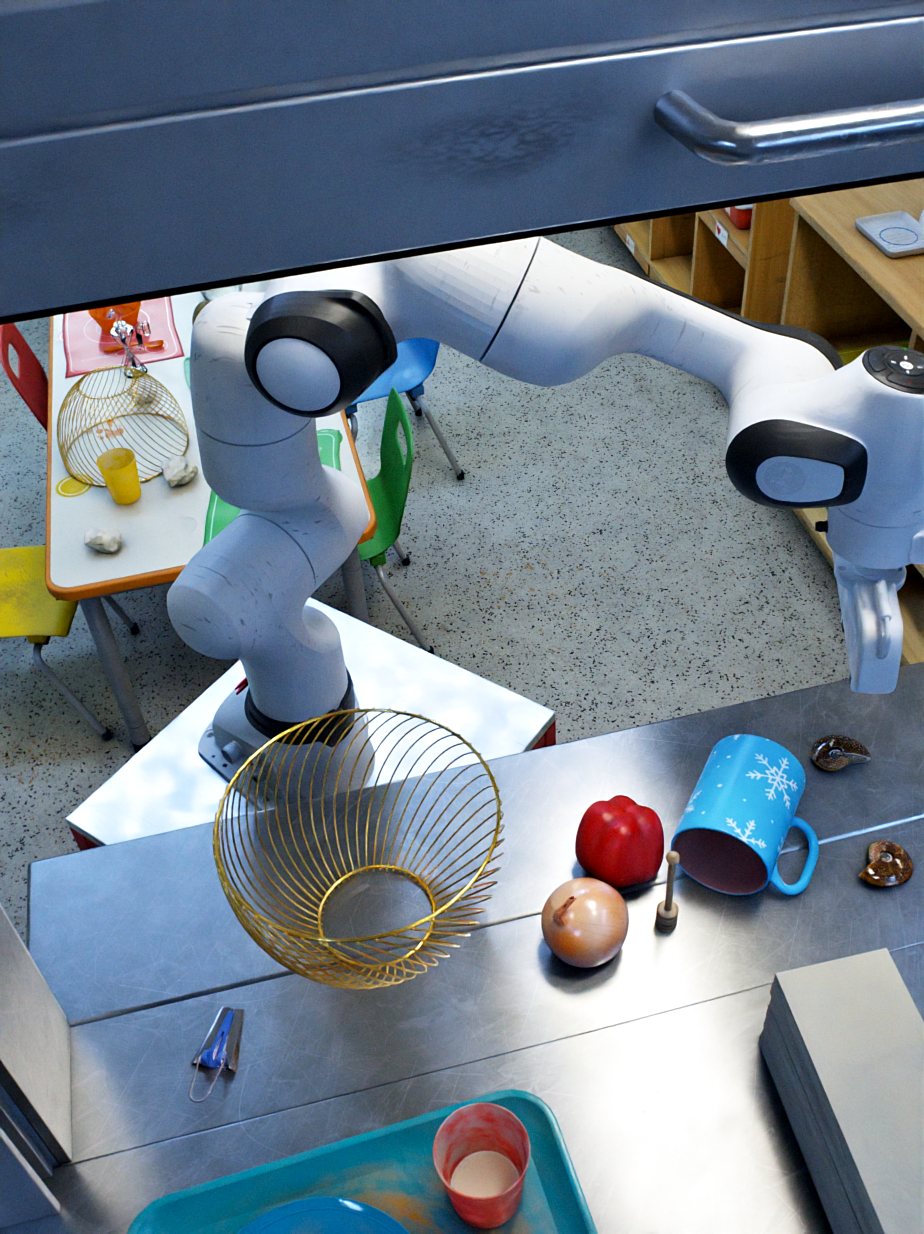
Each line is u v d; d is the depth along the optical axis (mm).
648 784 1257
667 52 466
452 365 3509
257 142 451
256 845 1223
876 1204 841
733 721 1312
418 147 468
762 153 452
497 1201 890
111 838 1425
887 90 499
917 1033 930
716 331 1047
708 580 2814
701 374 1080
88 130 434
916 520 1010
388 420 2560
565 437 3235
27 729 2577
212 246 474
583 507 3023
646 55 465
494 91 460
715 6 459
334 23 430
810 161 513
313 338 924
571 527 2970
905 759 1264
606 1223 950
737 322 1056
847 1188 890
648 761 1278
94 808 1458
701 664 2626
